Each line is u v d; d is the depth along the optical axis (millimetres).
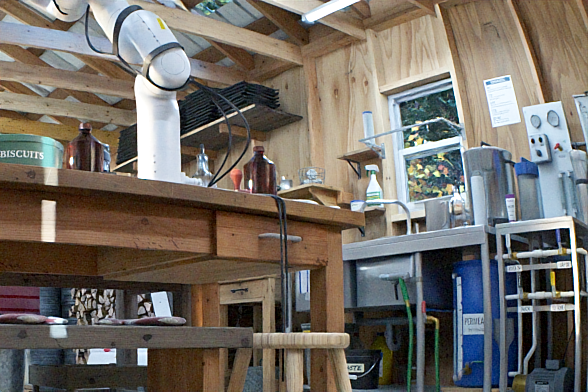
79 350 5759
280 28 4245
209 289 2164
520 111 2884
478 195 2679
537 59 2664
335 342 1404
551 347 2696
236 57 4801
